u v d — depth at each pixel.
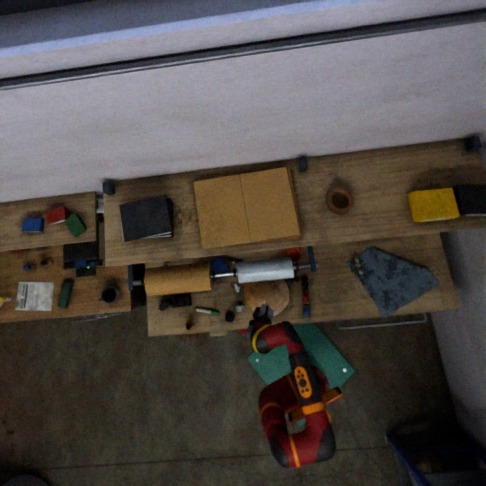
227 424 3.146
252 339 2.102
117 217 2.098
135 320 3.454
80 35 0.980
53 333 3.499
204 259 2.706
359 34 0.994
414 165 2.005
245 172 2.092
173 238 2.032
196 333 2.641
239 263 2.208
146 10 0.980
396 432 3.007
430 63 1.226
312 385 1.941
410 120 1.694
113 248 2.052
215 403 3.199
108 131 1.499
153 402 3.251
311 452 1.822
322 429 1.857
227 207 2.017
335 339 3.238
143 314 3.461
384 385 3.105
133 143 1.645
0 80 1.088
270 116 1.508
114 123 1.434
